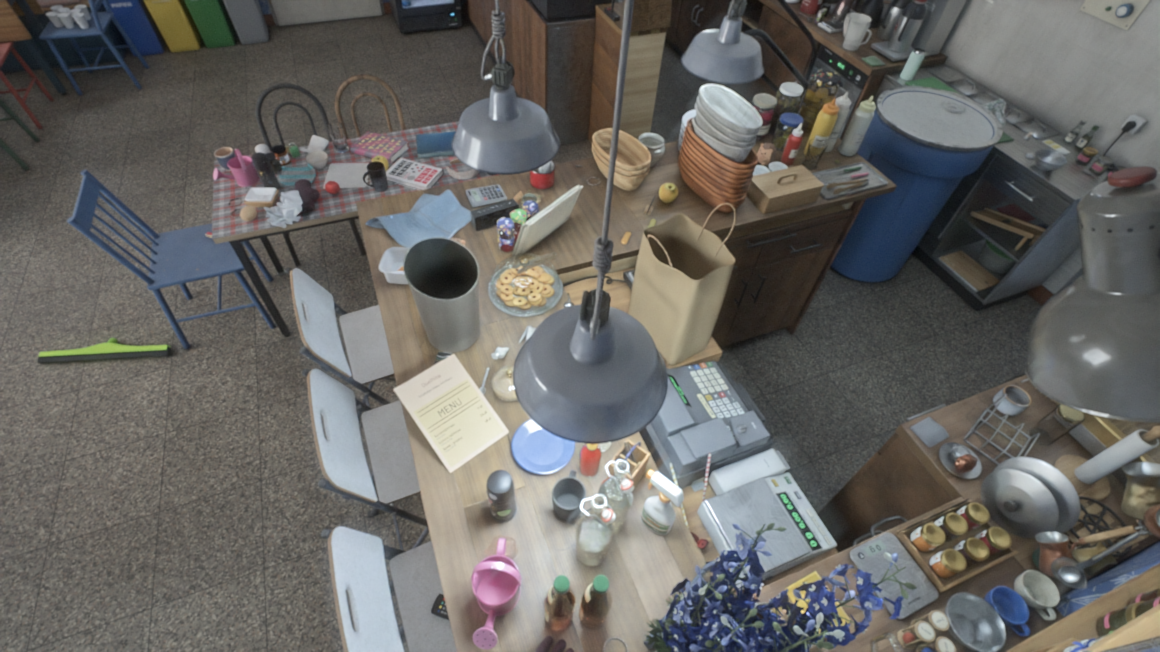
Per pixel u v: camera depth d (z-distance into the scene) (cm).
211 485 246.4
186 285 308.3
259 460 254.9
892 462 182.6
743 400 180.9
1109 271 49.4
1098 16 280.7
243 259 257.1
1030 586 143.9
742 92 458.3
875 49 354.6
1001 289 319.0
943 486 165.7
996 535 145.7
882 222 313.7
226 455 255.8
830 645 57.2
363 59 507.7
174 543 230.0
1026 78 318.2
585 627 128.5
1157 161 274.3
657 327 186.3
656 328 187.3
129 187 376.1
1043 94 312.4
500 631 127.2
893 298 340.3
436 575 157.4
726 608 82.6
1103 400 50.3
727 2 447.1
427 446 156.0
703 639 72.6
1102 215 47.8
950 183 291.6
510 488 131.8
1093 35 285.0
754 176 232.6
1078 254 316.5
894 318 329.6
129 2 463.2
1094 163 282.3
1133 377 48.0
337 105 316.3
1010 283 317.4
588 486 150.6
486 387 169.5
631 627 128.9
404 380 169.8
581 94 407.7
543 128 154.6
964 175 284.0
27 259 329.3
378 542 152.5
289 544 231.8
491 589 132.4
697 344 186.9
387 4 567.9
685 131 230.2
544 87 393.8
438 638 147.3
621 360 104.3
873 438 276.6
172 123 427.6
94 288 317.1
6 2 389.3
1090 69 289.8
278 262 322.6
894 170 293.3
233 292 319.8
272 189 255.9
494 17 135.8
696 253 179.0
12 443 254.9
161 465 251.3
